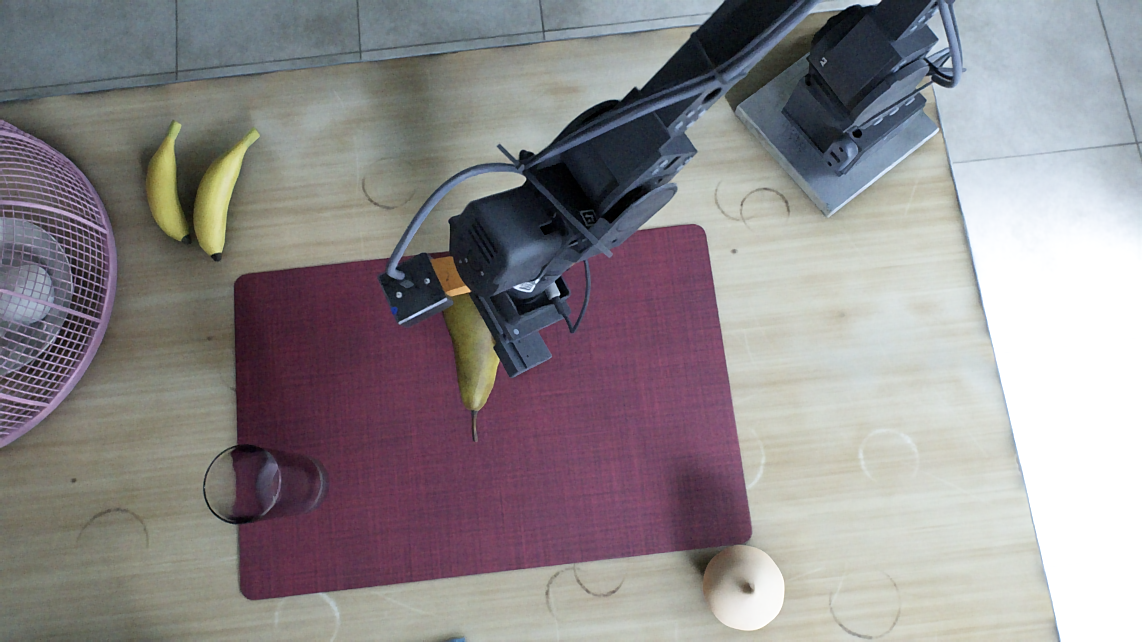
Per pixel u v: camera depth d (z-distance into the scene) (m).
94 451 0.818
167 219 0.842
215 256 0.841
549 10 1.754
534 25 1.747
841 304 0.839
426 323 0.840
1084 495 1.519
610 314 0.839
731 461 0.805
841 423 0.813
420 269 0.604
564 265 0.634
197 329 0.844
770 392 0.821
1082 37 1.722
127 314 0.848
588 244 0.620
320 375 0.830
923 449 0.806
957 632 0.769
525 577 0.786
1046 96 1.694
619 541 0.790
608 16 1.749
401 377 0.828
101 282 0.831
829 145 0.809
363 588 0.786
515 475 0.805
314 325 0.841
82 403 0.829
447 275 0.611
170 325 0.845
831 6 1.747
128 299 0.852
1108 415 1.551
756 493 0.799
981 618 0.772
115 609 0.785
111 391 0.831
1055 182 1.653
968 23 1.733
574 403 0.820
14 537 0.801
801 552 0.787
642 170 0.524
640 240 0.856
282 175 0.879
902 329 0.833
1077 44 1.719
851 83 0.694
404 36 1.746
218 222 0.844
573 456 0.808
